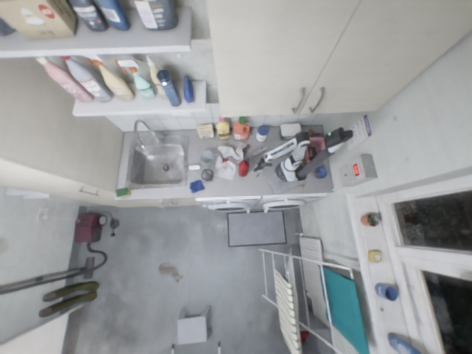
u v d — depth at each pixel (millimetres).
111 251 2140
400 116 823
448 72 635
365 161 987
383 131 918
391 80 728
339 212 1333
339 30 533
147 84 914
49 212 1818
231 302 2001
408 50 603
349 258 1235
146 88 927
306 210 1950
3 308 1435
